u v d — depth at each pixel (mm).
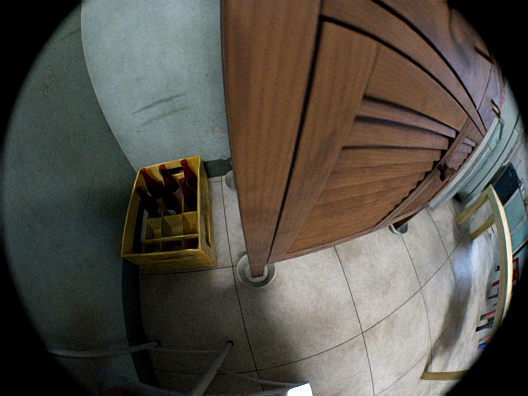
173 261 436
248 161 103
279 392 115
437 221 690
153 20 197
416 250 591
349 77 66
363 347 369
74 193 242
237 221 664
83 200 279
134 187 493
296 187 139
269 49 51
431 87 66
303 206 171
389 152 140
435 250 579
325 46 52
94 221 319
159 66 329
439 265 524
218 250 590
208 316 448
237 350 385
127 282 405
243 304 484
